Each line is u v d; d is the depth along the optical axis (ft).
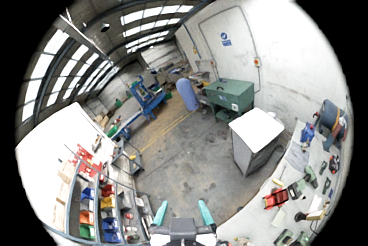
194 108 10.096
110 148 6.717
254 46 2.426
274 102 3.510
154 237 0.222
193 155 6.396
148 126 12.398
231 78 5.272
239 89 4.011
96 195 2.098
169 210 4.278
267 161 3.789
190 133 8.010
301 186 0.696
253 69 3.471
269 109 4.076
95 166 4.008
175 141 8.125
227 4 1.368
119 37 14.369
